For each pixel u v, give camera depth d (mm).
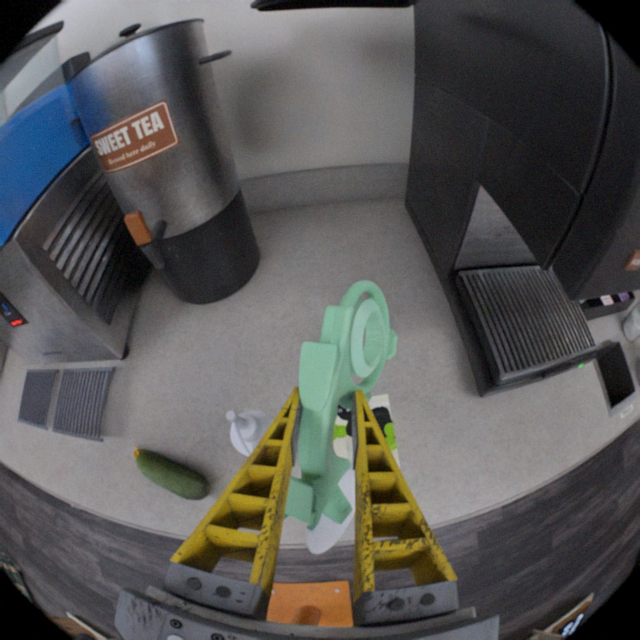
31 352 434
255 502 89
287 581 881
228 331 544
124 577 788
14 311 312
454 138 357
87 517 977
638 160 72
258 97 504
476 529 925
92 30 204
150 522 342
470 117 294
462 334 463
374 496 106
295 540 335
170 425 445
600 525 654
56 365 527
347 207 727
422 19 272
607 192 123
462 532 932
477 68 226
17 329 359
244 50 401
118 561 847
